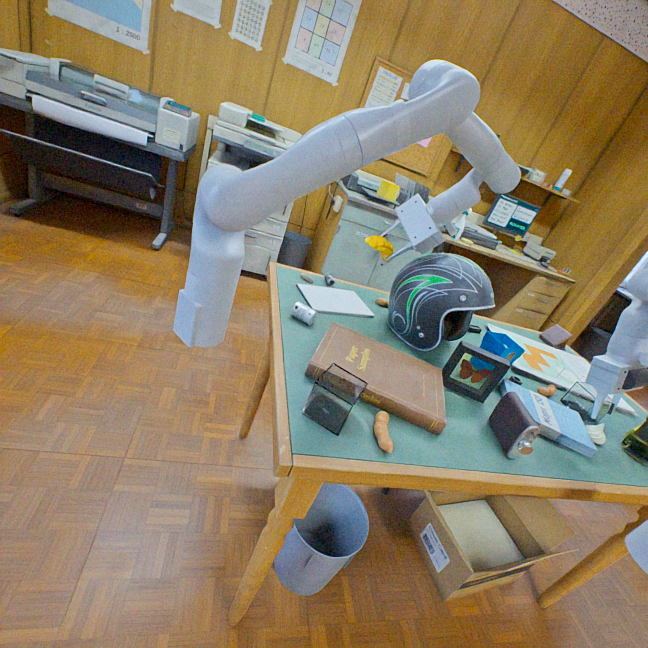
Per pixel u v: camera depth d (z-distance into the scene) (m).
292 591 1.069
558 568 1.471
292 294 1.027
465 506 1.429
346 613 1.074
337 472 0.565
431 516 1.288
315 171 0.572
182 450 1.342
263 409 1.656
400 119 0.577
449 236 2.935
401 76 2.804
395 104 0.573
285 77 2.703
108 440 1.276
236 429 1.508
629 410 1.112
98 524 1.050
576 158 3.398
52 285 1.889
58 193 2.776
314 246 3.275
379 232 2.772
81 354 1.564
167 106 2.225
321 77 2.736
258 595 1.036
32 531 0.983
